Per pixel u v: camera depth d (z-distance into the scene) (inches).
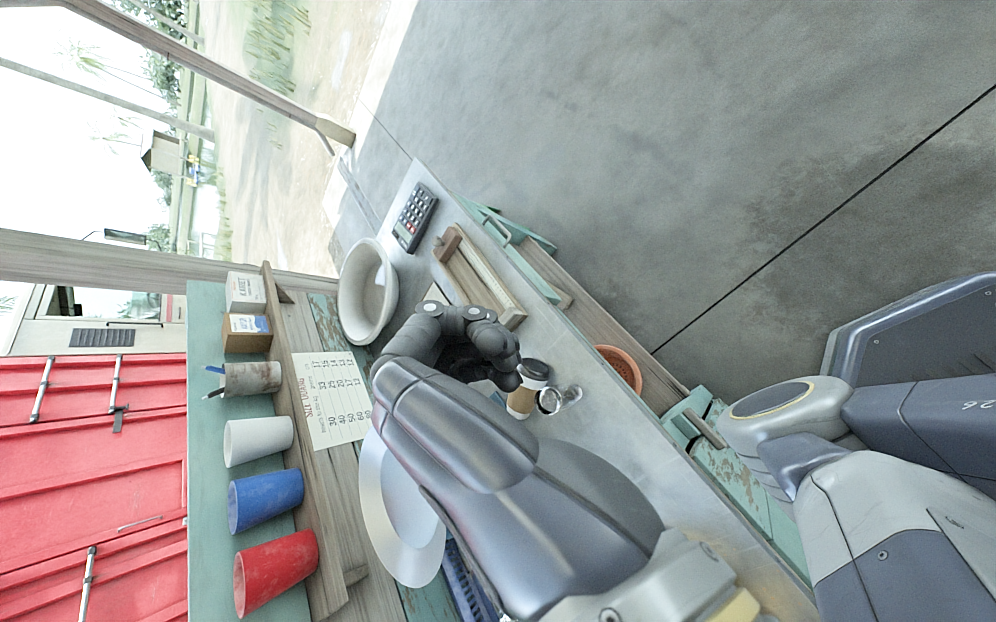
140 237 129.10
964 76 28.58
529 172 62.31
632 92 49.10
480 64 73.69
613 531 2.44
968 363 22.51
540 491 2.75
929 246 29.47
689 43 43.97
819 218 34.49
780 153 36.93
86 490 74.80
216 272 35.84
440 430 3.29
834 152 33.94
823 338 33.88
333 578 17.99
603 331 40.23
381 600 22.27
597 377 19.30
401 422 3.70
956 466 5.88
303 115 108.86
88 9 73.41
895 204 30.95
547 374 20.36
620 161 49.91
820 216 34.45
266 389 26.06
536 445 3.10
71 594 63.32
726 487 17.46
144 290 32.64
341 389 33.06
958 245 28.40
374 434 19.46
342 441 29.02
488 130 70.85
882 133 31.72
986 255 27.42
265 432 22.32
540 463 2.95
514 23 66.87
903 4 31.17
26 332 92.00
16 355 87.25
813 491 6.06
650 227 46.40
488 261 26.16
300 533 19.73
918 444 6.29
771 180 37.37
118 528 71.48
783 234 36.43
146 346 107.59
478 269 26.06
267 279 32.04
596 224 52.20
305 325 36.68
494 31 70.96
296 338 34.58
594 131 53.19
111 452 81.85
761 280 37.58
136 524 73.38
